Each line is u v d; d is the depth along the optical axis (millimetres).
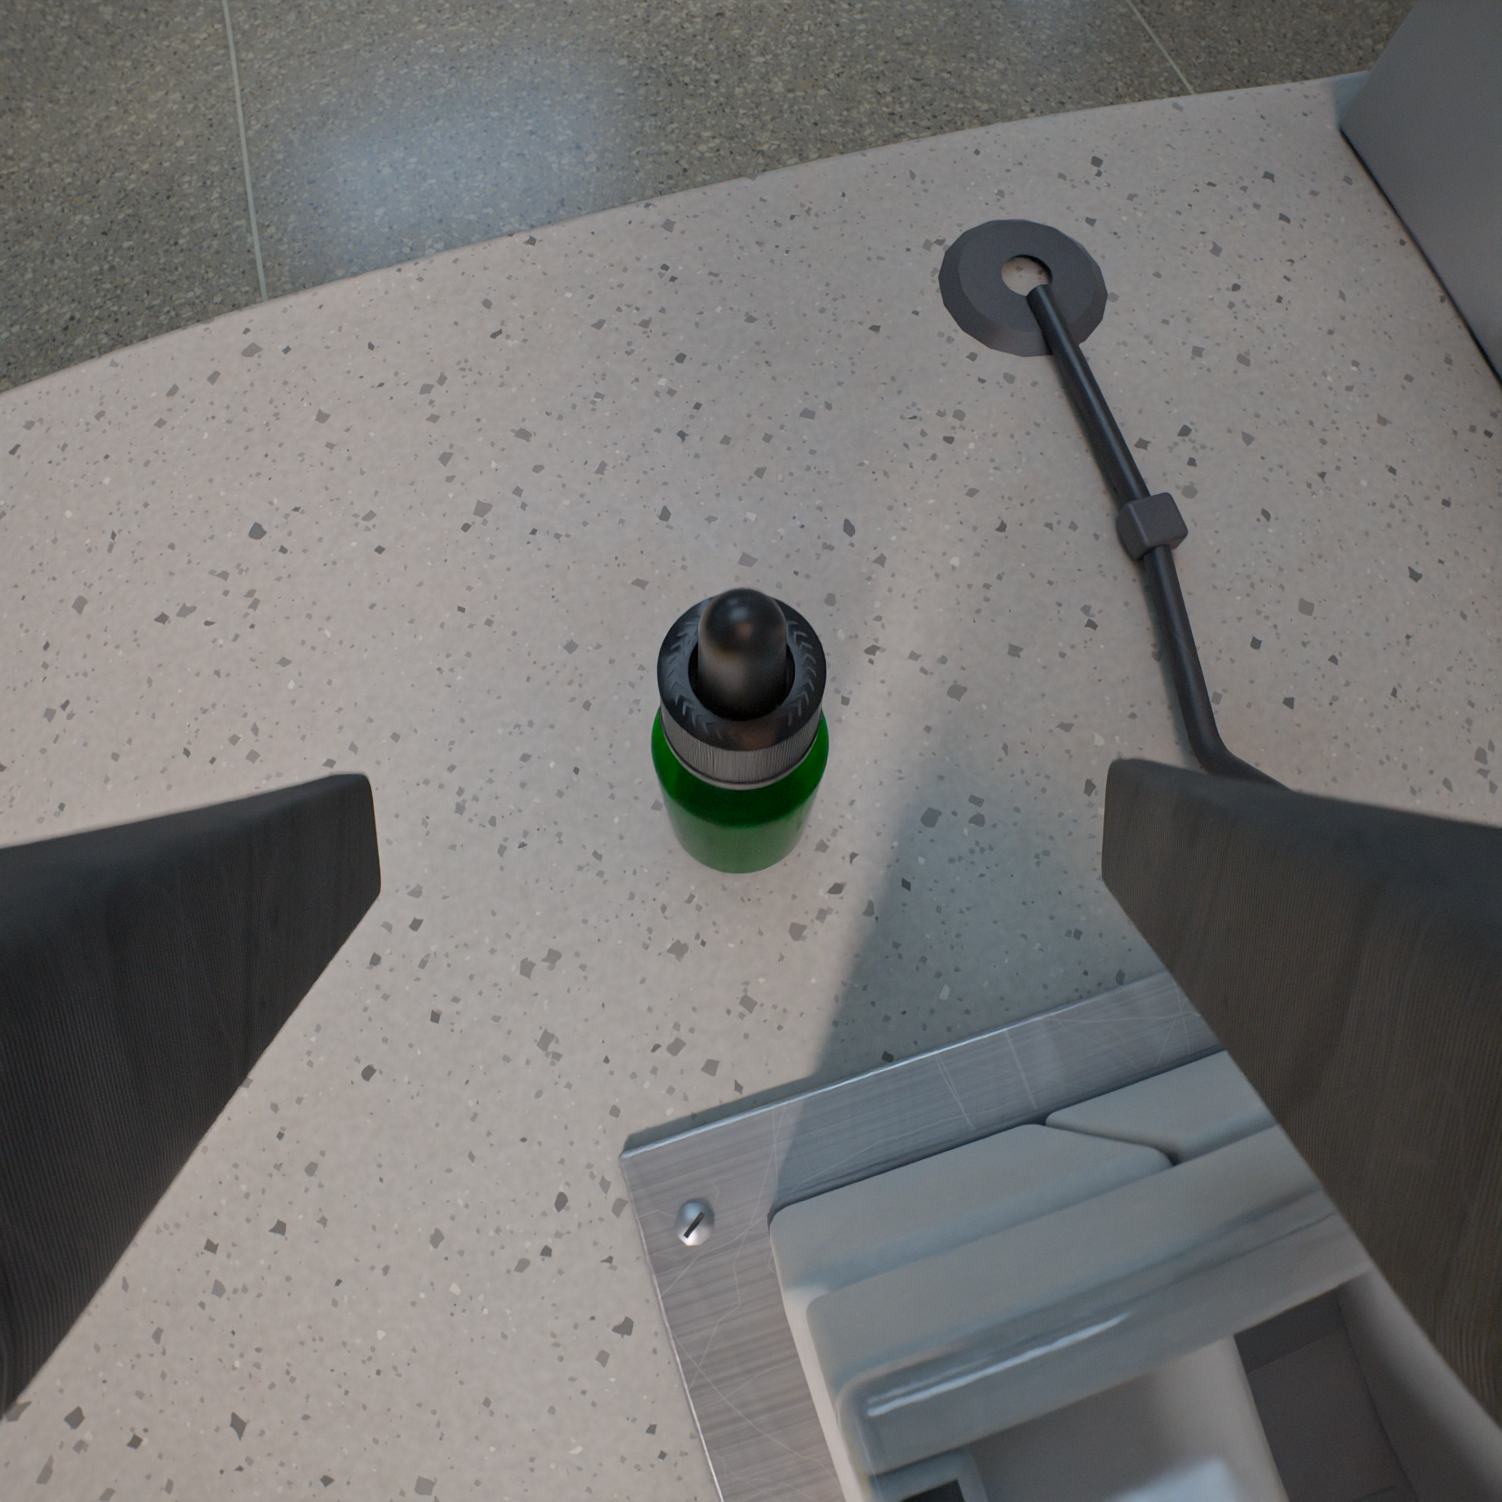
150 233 1150
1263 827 69
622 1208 189
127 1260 184
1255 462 233
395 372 237
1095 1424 113
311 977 85
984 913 205
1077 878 207
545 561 225
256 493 228
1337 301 247
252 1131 192
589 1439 178
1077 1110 171
